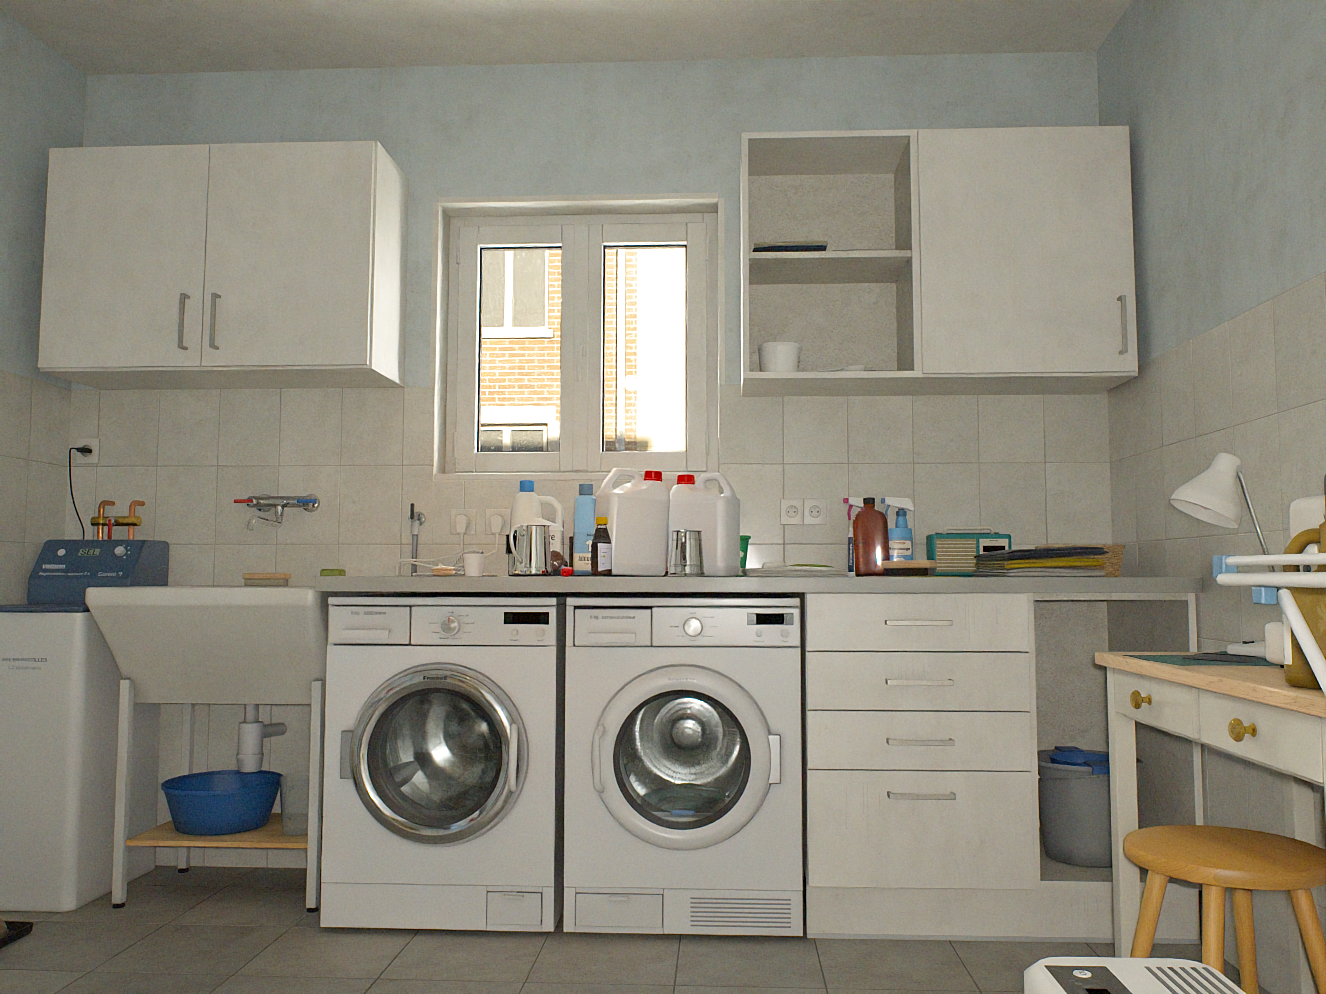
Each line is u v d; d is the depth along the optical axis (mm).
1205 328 2608
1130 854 1792
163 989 2313
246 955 2524
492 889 2672
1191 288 2686
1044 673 3192
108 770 3012
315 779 2876
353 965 2462
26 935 2654
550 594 3097
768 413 3317
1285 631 1477
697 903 2641
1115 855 2099
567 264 3506
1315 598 1438
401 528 3349
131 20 3177
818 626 2658
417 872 2681
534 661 2708
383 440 3373
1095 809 2706
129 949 2560
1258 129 2343
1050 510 3250
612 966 2461
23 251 3207
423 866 2681
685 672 2647
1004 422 3278
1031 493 3257
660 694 2651
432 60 3429
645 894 2688
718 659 2685
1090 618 3198
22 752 2872
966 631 2638
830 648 2652
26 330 3221
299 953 2539
